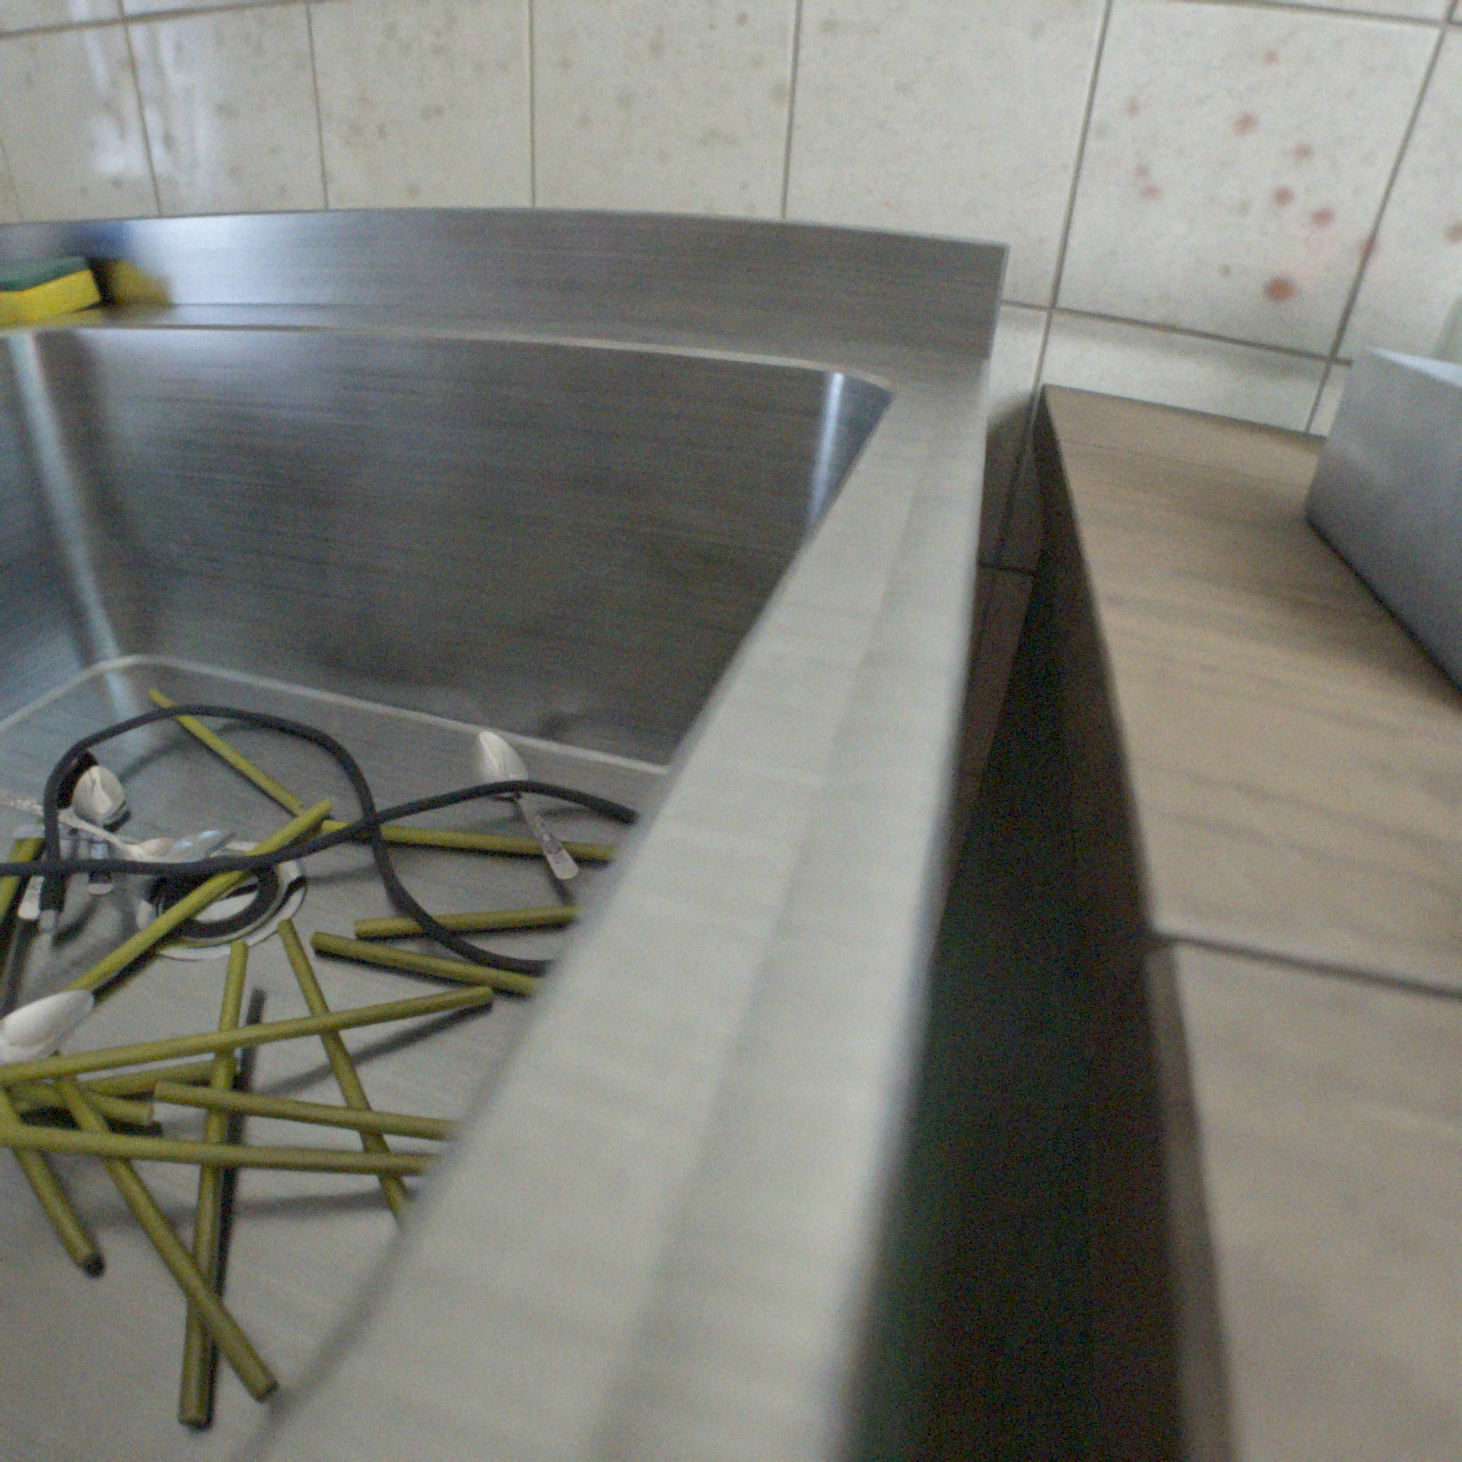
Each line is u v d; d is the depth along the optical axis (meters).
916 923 0.098
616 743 0.539
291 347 0.466
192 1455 0.225
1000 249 0.418
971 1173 0.298
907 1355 0.318
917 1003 0.090
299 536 0.530
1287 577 0.231
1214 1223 0.078
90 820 0.458
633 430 0.439
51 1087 0.308
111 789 0.480
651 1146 0.074
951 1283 0.277
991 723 0.587
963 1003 0.436
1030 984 0.281
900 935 0.095
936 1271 0.311
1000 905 0.389
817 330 0.467
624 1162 0.073
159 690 0.572
